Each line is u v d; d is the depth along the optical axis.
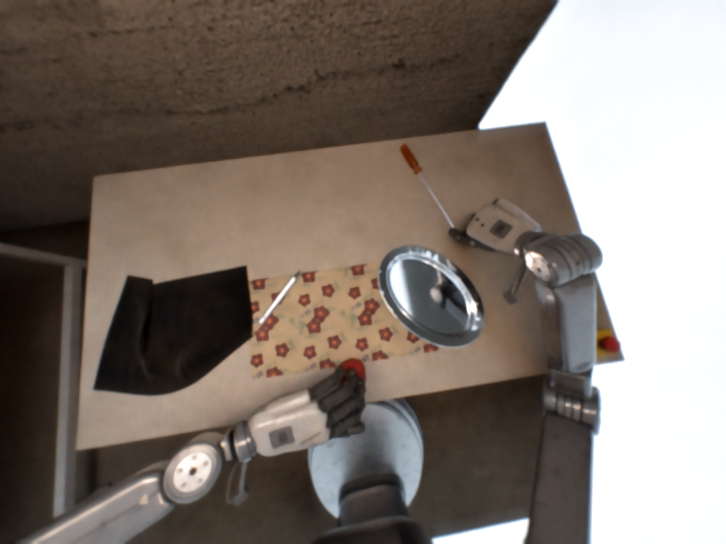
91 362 0.659
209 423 0.634
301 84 0.894
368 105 1.040
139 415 0.636
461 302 0.698
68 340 1.201
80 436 0.625
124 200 0.748
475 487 1.296
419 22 0.763
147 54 0.728
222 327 0.679
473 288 0.691
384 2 0.699
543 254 0.403
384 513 0.859
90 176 1.172
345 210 0.750
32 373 1.377
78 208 1.404
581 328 0.459
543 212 0.757
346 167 0.778
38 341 1.409
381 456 1.068
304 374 0.660
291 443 0.422
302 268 0.715
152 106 0.879
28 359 1.391
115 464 1.297
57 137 0.949
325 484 1.046
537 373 0.667
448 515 1.271
